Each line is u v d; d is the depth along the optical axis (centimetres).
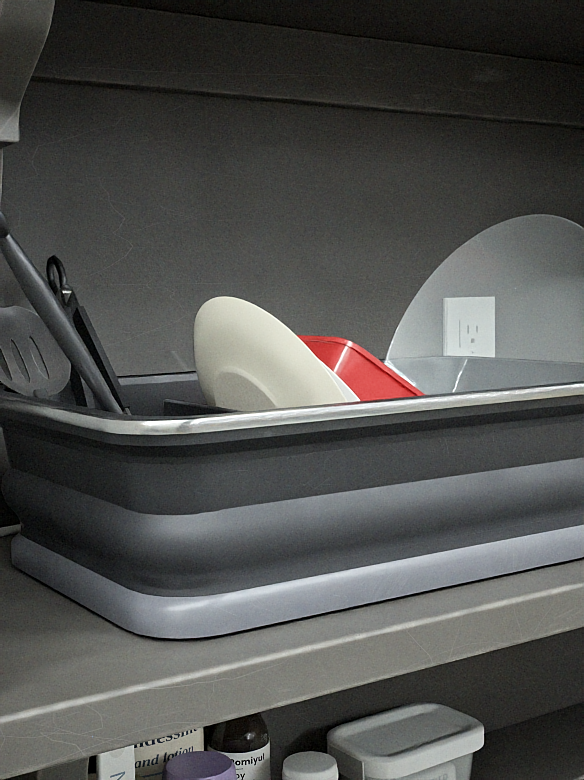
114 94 94.9
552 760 116.0
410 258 113.6
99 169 94.6
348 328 109.9
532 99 118.9
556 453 75.4
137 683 55.2
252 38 99.7
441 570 70.3
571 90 122.0
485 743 120.6
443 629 65.6
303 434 62.0
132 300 97.0
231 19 98.5
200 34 96.9
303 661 60.2
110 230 95.5
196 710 56.7
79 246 94.0
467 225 117.5
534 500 74.0
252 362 73.6
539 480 74.1
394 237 112.3
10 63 63.9
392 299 112.7
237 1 92.5
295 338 70.7
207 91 97.7
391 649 63.5
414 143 113.0
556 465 75.4
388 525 67.4
